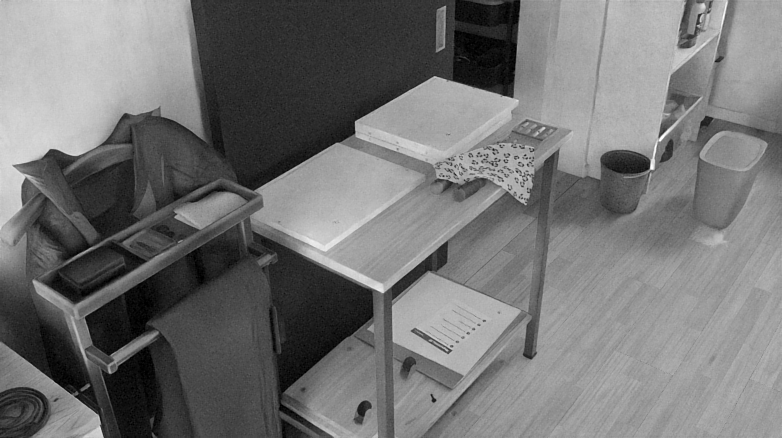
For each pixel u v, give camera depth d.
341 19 1.992
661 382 2.415
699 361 2.488
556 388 2.401
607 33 3.090
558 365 2.484
